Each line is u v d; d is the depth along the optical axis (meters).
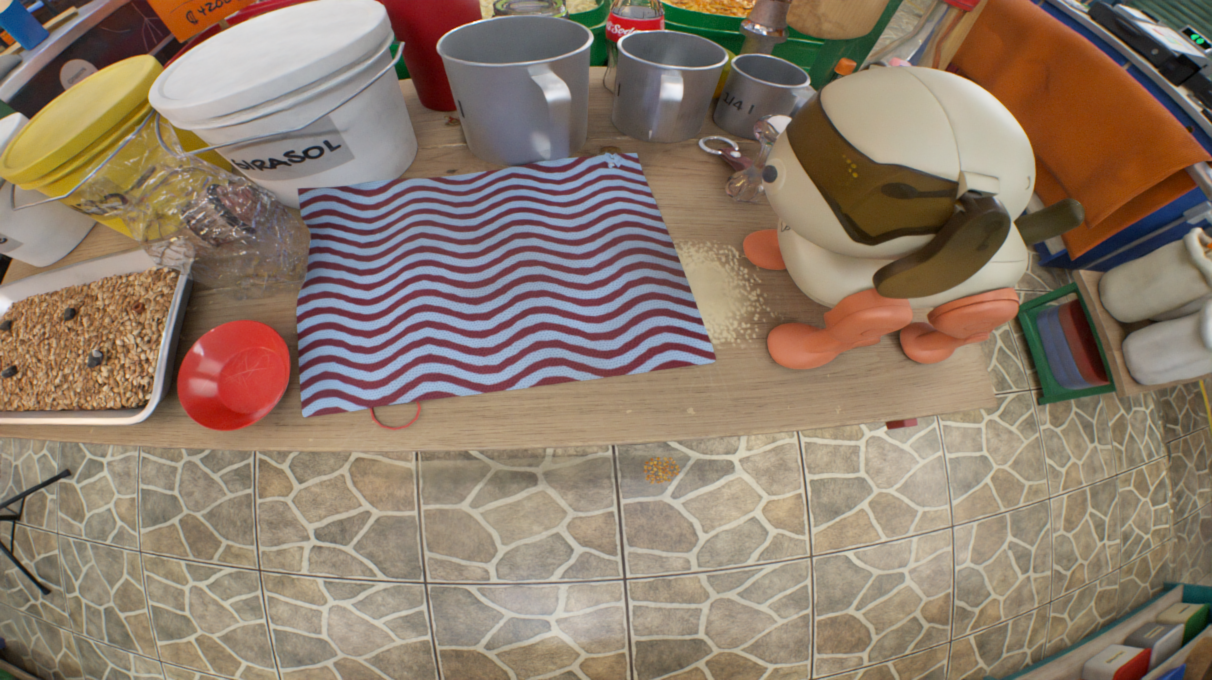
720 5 0.466
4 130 0.208
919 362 0.295
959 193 0.112
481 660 0.856
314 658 0.835
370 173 0.319
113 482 0.964
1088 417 1.052
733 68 0.304
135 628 0.810
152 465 0.990
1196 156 0.111
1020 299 1.196
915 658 0.826
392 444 0.278
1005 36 0.204
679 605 0.910
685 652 0.866
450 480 1.007
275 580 0.904
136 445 0.272
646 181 0.349
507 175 0.350
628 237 0.329
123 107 0.199
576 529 0.973
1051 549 0.909
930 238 0.136
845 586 0.914
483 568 0.938
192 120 0.194
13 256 0.289
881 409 0.288
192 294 0.315
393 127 0.298
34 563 0.839
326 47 0.196
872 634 0.862
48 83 0.331
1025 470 1.000
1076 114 0.183
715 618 0.896
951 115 0.099
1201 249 0.494
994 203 0.105
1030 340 1.091
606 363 0.296
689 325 0.305
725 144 0.370
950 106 0.099
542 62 0.236
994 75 0.237
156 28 0.487
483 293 0.313
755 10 0.293
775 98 0.312
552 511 0.987
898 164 0.115
